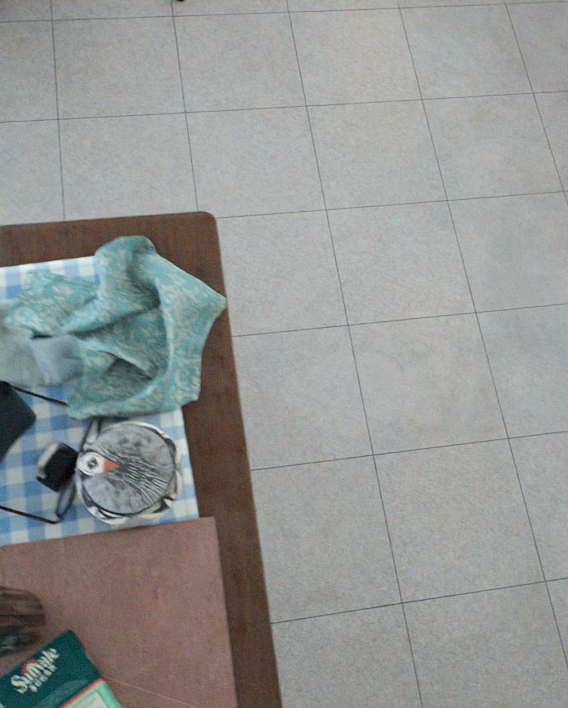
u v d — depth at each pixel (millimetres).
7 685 730
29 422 849
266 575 1555
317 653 1514
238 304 1760
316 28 2072
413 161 1953
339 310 1783
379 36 2085
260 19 2061
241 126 1934
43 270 932
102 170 1845
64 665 743
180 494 855
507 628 1571
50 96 1903
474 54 2099
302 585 1556
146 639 797
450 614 1569
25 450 854
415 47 2086
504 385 1761
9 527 824
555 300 1855
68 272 935
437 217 1902
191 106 1939
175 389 894
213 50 2008
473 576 1601
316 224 1857
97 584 810
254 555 841
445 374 1755
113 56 1966
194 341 916
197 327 924
